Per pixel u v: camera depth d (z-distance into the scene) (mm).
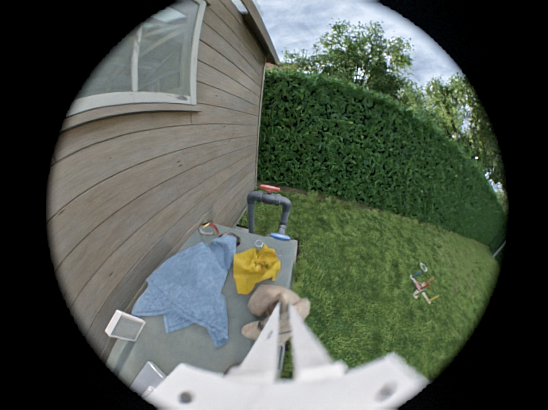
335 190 2342
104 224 217
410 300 785
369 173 1987
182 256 312
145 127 290
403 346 462
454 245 1529
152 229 432
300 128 1834
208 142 688
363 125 1588
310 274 1059
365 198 2291
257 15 315
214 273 297
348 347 547
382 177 1962
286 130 1958
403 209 2227
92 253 167
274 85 1483
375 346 525
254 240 451
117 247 266
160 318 187
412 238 1622
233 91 720
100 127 137
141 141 297
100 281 179
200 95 476
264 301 174
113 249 249
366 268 1161
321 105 1604
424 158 1482
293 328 84
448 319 465
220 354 167
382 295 890
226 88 637
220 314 227
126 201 295
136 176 318
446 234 1850
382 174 1932
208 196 845
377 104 1297
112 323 84
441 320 500
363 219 1921
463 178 1263
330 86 1431
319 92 1409
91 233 169
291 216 1718
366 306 826
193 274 264
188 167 588
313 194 2293
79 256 118
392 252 1325
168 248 539
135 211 339
